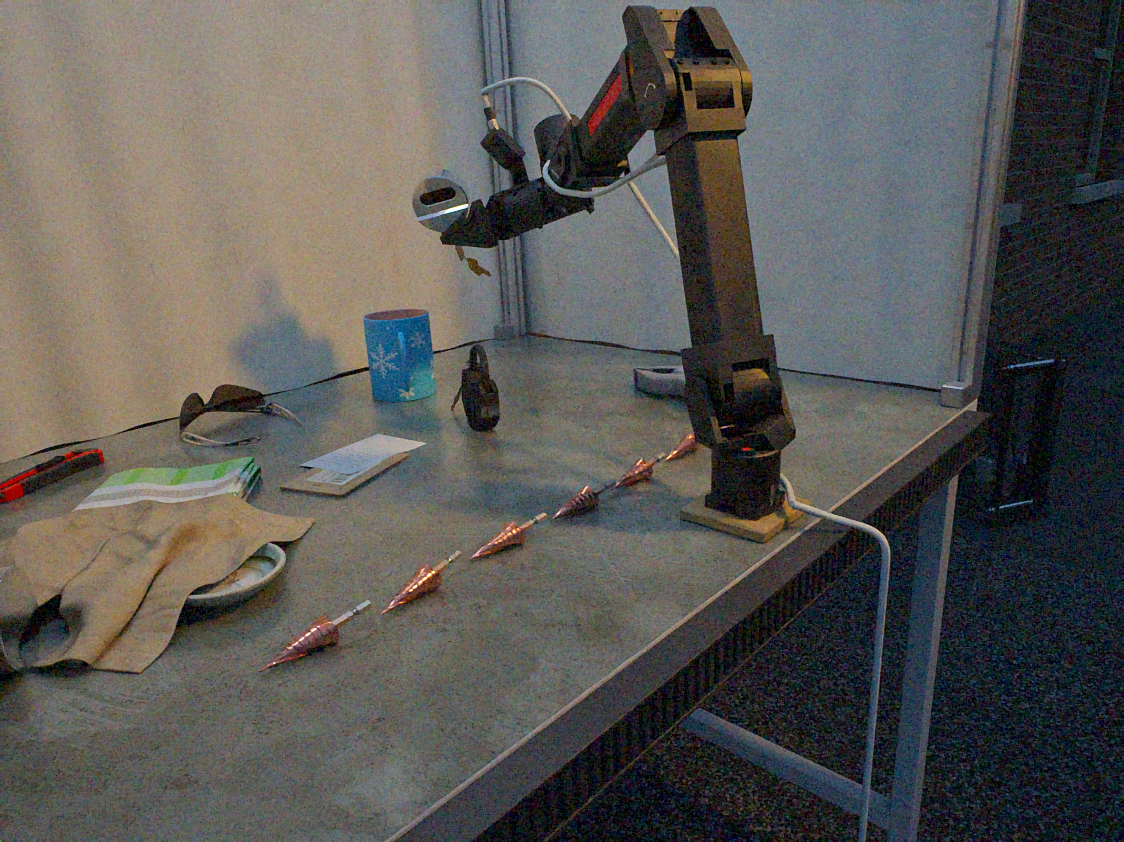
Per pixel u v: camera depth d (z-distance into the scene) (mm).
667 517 742
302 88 1217
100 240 1044
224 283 1180
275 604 626
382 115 1327
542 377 1260
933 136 1013
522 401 1136
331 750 463
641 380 1144
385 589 640
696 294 705
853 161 1085
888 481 804
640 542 696
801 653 2034
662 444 934
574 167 905
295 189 1227
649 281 1369
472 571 661
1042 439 2591
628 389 1168
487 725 477
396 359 1145
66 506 844
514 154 991
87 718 503
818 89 1088
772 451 695
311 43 1211
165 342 1118
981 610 2180
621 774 494
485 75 1451
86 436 1065
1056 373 2507
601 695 503
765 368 701
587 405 1101
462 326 1529
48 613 631
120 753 470
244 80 1131
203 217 1144
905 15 996
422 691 512
